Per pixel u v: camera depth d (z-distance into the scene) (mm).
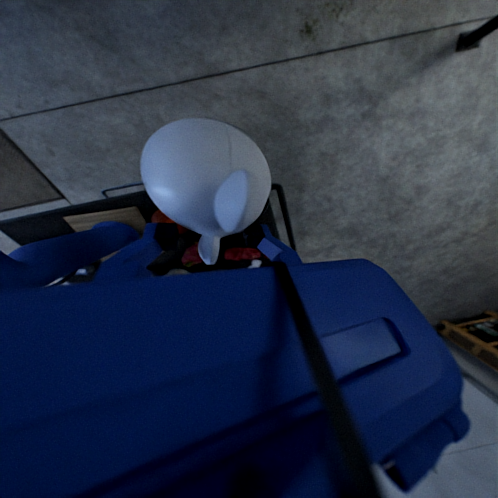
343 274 79
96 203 410
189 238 482
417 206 1387
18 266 218
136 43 770
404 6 803
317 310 61
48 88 811
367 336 61
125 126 916
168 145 66
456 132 1123
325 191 1233
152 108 891
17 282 207
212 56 817
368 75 920
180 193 67
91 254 317
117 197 408
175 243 89
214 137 68
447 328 2358
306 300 63
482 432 1586
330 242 1478
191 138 66
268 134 1010
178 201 69
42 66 774
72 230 433
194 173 64
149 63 806
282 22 786
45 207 1079
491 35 892
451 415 56
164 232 81
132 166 1016
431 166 1225
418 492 1366
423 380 52
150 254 80
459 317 2435
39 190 1019
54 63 773
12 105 827
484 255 1796
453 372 57
